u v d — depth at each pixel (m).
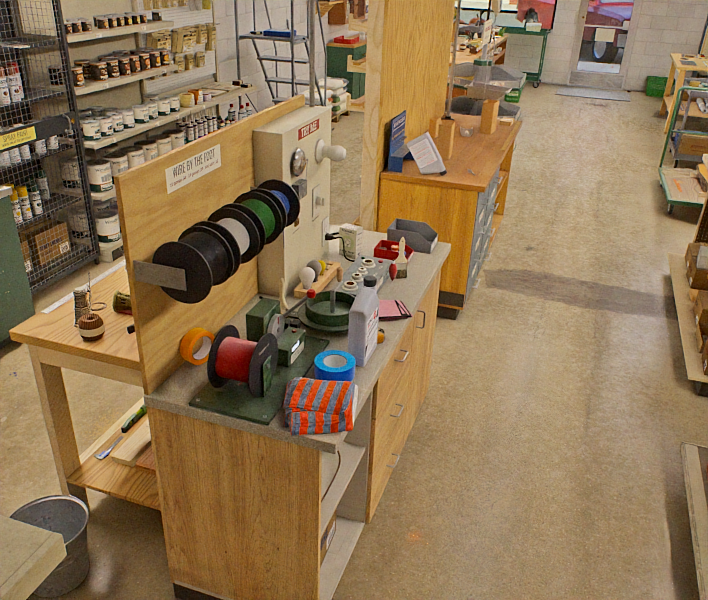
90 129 4.458
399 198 4.018
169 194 1.875
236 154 2.200
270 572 2.156
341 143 7.978
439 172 3.958
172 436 2.019
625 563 2.615
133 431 2.841
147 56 4.962
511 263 5.086
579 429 3.341
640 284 4.839
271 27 7.302
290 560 2.097
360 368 2.132
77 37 4.232
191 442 2.004
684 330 4.019
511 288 4.710
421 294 2.602
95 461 2.671
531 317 4.347
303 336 2.177
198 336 2.071
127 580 2.468
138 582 2.462
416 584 2.496
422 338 2.984
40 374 2.356
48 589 2.367
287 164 2.326
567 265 5.089
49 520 2.503
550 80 12.065
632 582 2.537
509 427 3.336
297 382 1.945
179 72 5.829
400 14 3.804
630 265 5.130
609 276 4.941
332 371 2.021
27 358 3.729
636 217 6.074
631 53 11.468
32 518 2.462
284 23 7.769
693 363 3.696
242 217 1.970
